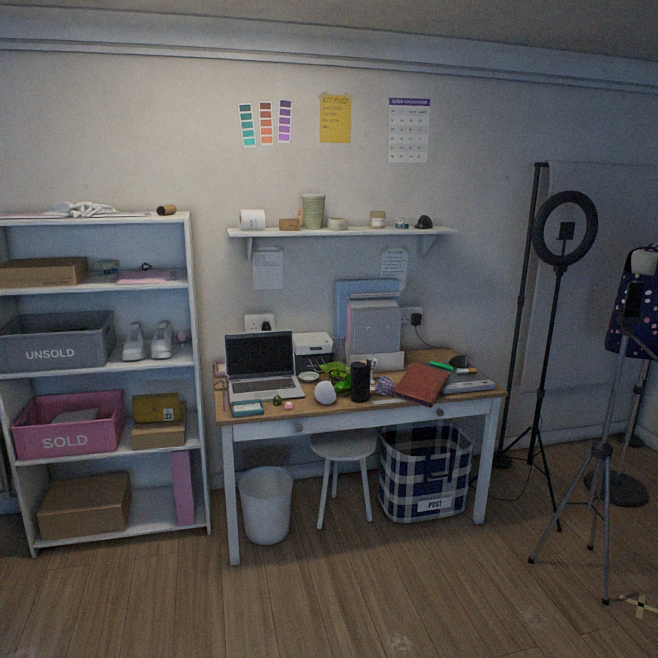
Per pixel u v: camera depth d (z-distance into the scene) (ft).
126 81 6.677
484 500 7.940
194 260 7.617
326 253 8.096
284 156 7.484
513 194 8.596
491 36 7.150
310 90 7.292
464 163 8.210
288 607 6.446
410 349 9.011
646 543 7.619
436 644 5.945
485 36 7.162
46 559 7.112
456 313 9.022
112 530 7.374
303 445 9.063
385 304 7.913
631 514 8.297
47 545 7.113
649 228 8.903
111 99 6.698
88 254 7.157
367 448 7.529
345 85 7.390
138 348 6.821
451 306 8.954
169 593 6.612
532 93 8.134
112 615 6.238
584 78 8.277
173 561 7.172
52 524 7.111
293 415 6.561
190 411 8.224
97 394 7.665
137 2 5.879
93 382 7.725
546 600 6.582
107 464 8.183
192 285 6.526
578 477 6.665
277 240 7.838
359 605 6.497
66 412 7.506
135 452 7.019
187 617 6.253
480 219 8.584
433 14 6.224
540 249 7.345
